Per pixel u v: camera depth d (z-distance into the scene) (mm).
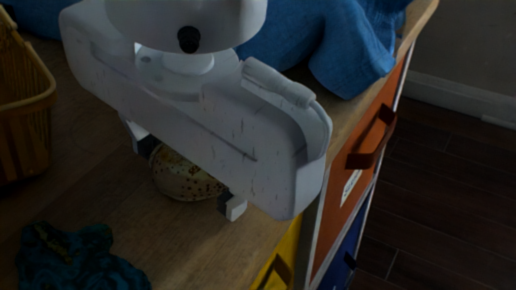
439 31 2017
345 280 1057
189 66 330
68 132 466
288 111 297
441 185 1823
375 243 1620
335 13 481
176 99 320
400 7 611
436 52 2065
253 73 297
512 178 1866
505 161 1930
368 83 488
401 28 633
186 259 370
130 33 283
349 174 704
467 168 1893
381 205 1739
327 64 485
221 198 385
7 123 366
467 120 2102
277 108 300
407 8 672
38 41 574
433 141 1997
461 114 2130
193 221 396
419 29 672
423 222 1693
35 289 342
